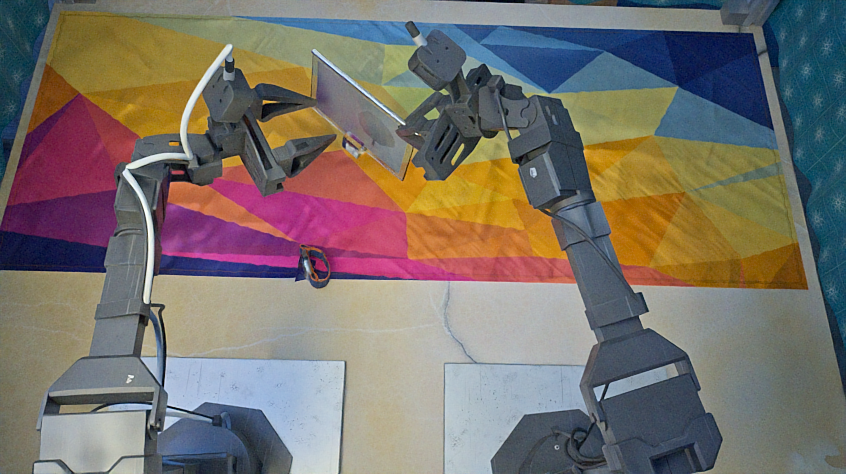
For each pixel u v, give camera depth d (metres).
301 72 1.321
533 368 1.096
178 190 1.214
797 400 1.104
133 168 0.716
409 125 0.816
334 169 1.241
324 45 1.348
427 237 1.194
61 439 0.604
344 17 1.378
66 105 1.275
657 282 1.175
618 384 1.091
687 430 0.624
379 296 1.150
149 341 1.107
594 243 0.664
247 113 0.830
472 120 0.764
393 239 1.190
